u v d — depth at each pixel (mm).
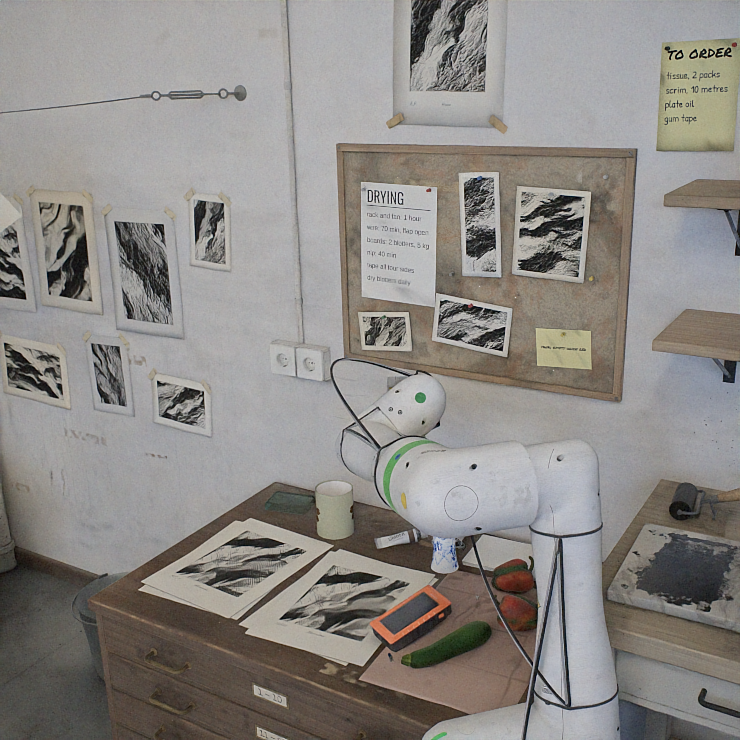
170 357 2786
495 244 2111
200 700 1991
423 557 2225
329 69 2229
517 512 1266
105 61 2593
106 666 2142
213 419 2765
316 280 2424
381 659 1842
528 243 2068
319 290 2428
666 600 1551
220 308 2626
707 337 1731
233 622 1982
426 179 2160
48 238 2919
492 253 2120
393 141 2193
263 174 2418
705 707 1469
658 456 2067
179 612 2024
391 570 2164
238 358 2644
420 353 2302
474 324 2195
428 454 1291
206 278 2622
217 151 2476
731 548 1711
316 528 2381
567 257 2029
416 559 2217
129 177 2669
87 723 2612
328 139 2285
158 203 2638
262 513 2471
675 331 1775
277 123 2350
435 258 2204
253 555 2249
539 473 1280
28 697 2729
